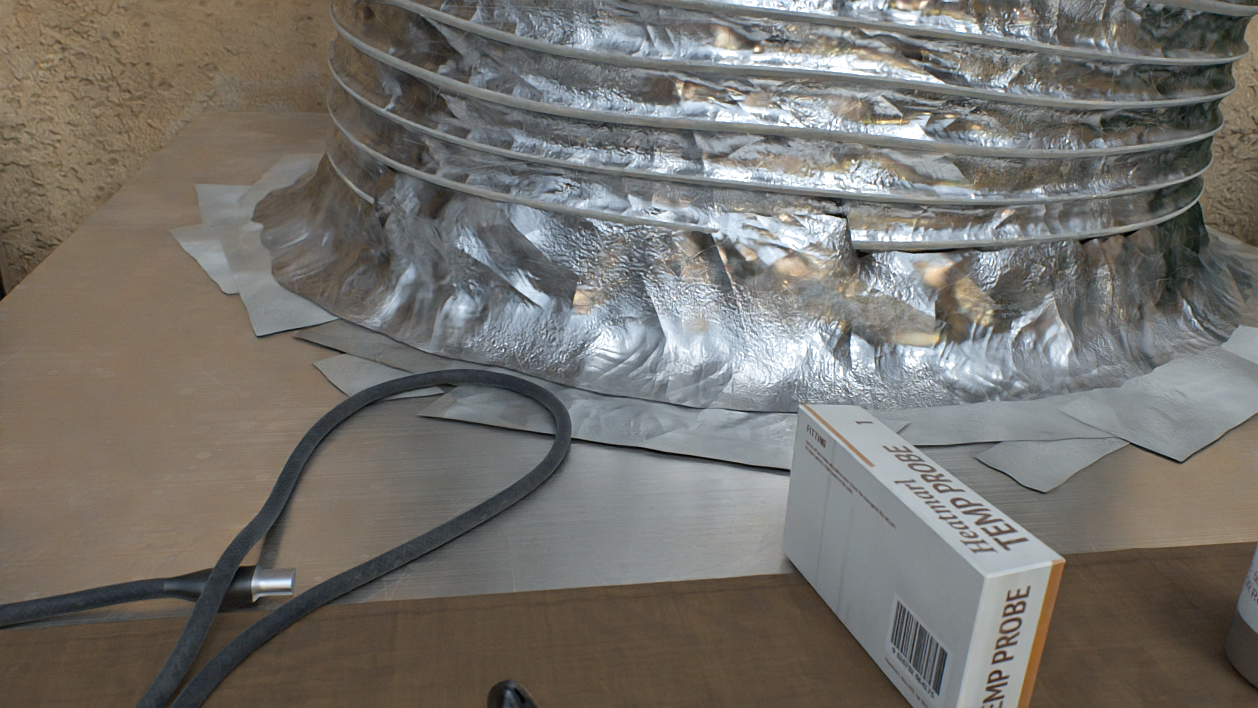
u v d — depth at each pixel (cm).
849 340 58.6
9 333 61.0
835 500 38.8
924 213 58.1
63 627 37.6
